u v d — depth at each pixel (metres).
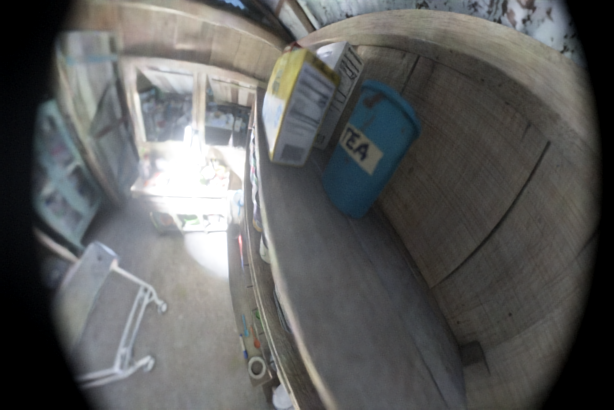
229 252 0.712
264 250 0.277
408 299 0.101
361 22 0.225
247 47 0.706
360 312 0.074
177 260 0.716
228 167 1.347
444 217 0.140
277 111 0.135
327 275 0.089
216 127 1.826
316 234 0.114
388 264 0.135
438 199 0.154
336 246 0.116
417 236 0.186
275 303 0.242
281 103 0.125
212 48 0.513
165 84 0.437
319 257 0.098
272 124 0.150
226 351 0.526
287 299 0.063
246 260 0.763
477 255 0.071
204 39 0.416
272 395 0.237
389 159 0.119
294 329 0.056
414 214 0.197
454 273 0.104
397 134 0.104
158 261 0.496
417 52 0.146
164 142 0.577
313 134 0.159
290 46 0.453
